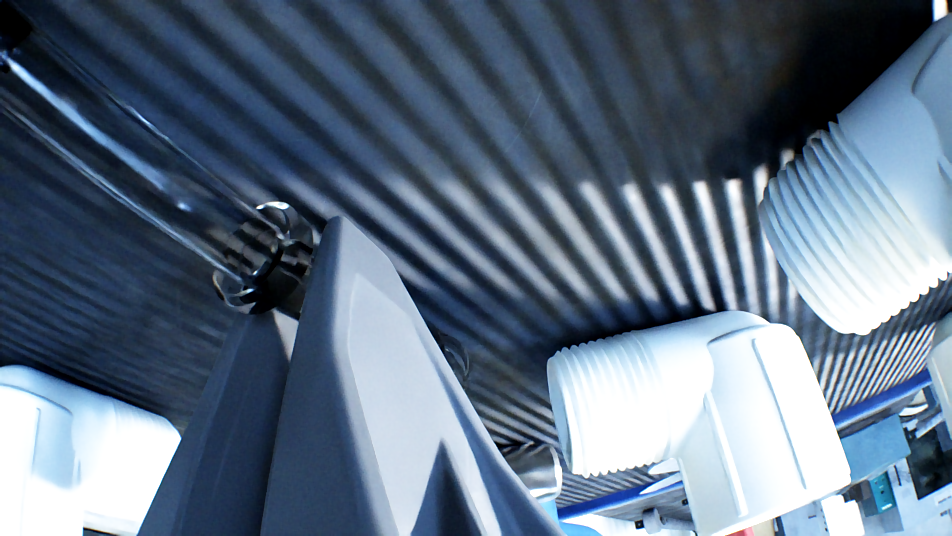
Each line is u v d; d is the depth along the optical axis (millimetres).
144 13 56
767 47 73
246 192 85
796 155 87
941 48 56
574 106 80
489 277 115
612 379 125
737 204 106
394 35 66
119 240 88
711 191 101
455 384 86
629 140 87
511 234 104
